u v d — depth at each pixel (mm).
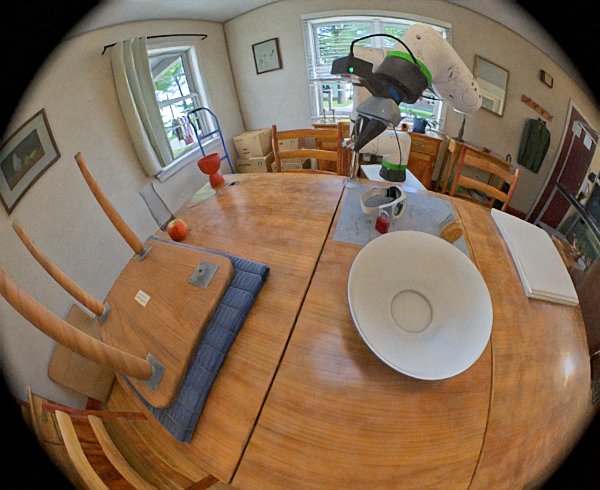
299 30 937
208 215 632
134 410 620
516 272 324
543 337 177
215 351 281
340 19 767
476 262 381
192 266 393
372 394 242
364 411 225
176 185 1432
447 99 227
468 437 133
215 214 628
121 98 513
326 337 322
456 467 98
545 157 698
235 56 1251
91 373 543
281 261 449
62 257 468
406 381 245
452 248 310
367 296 324
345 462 166
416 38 125
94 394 487
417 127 1231
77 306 582
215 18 659
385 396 236
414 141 1304
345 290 382
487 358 223
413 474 121
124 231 366
